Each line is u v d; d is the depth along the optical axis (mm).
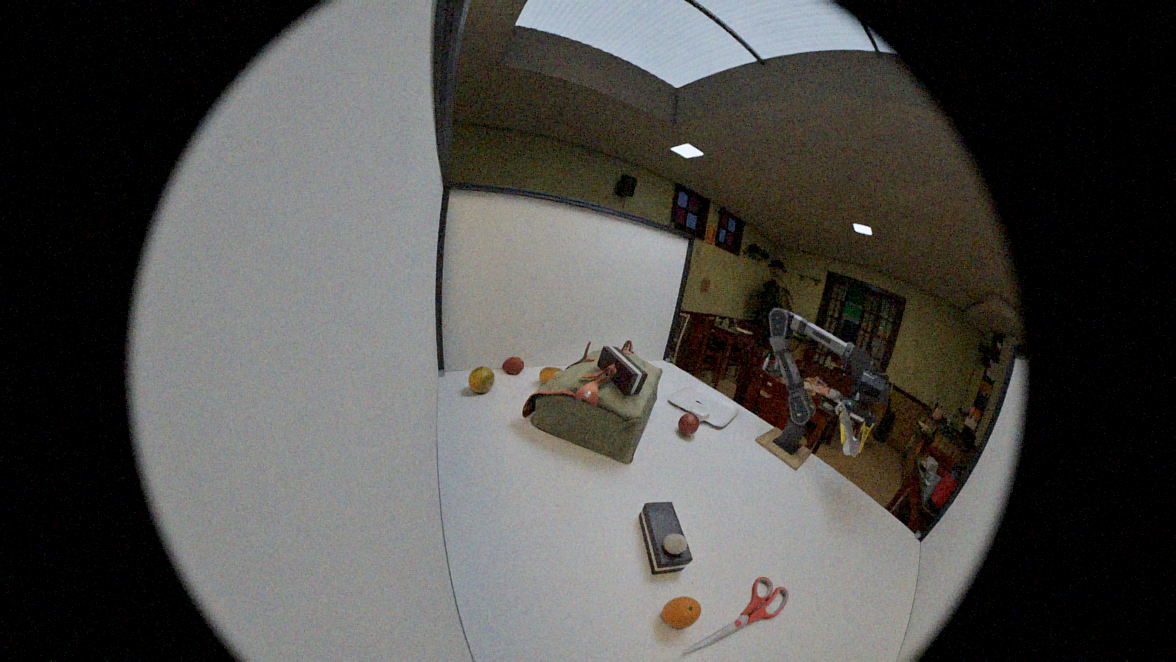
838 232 1840
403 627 71
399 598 85
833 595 195
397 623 68
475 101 1122
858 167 690
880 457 1802
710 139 1309
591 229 833
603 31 662
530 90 1040
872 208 978
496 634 202
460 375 817
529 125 1551
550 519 394
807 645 132
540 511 406
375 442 127
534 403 647
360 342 116
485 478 454
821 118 533
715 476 525
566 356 1006
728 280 3464
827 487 465
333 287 78
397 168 134
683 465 557
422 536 191
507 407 691
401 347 231
